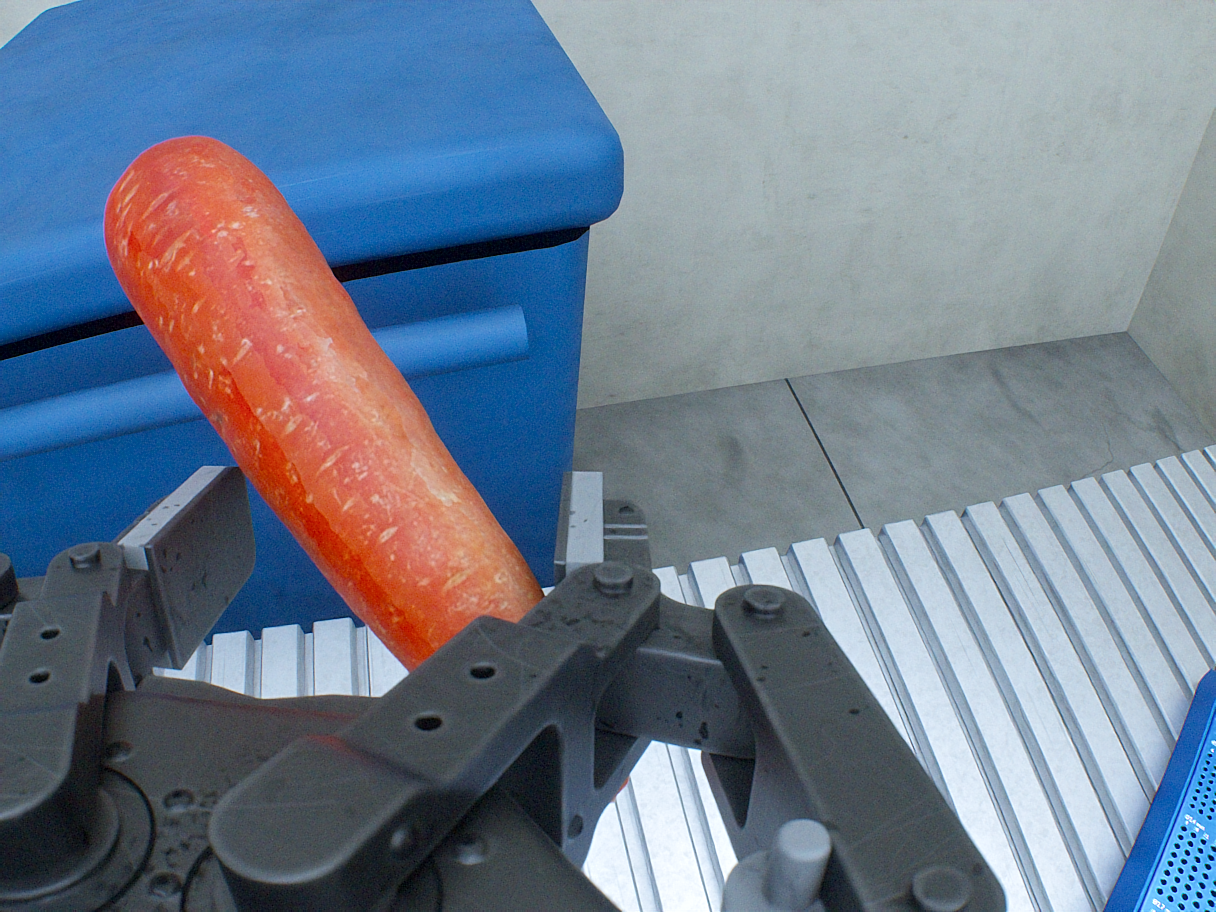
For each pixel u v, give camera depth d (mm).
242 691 445
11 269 408
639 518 136
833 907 61
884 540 524
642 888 382
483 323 458
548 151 460
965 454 1707
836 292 1720
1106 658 445
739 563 516
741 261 1615
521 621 96
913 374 1885
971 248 1702
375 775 60
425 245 480
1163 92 1465
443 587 126
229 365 135
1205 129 1555
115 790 64
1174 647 445
